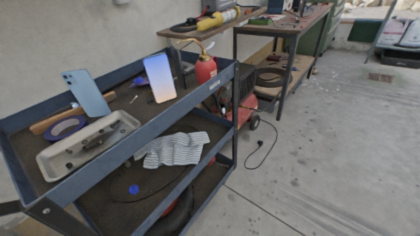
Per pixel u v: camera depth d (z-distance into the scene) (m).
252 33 1.350
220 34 1.329
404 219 0.968
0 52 0.538
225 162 1.201
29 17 0.559
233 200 1.142
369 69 2.208
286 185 1.182
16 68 0.575
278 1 1.487
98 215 0.681
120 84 0.753
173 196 0.682
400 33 2.082
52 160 0.457
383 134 1.421
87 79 0.516
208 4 1.029
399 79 1.978
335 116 1.634
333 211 1.034
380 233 0.932
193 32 0.828
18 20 0.544
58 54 0.645
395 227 0.945
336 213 1.024
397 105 1.661
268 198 1.129
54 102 0.637
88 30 0.689
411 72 2.061
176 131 1.000
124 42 0.810
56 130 0.545
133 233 0.570
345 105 1.737
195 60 0.847
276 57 2.073
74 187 0.366
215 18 0.806
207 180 1.112
